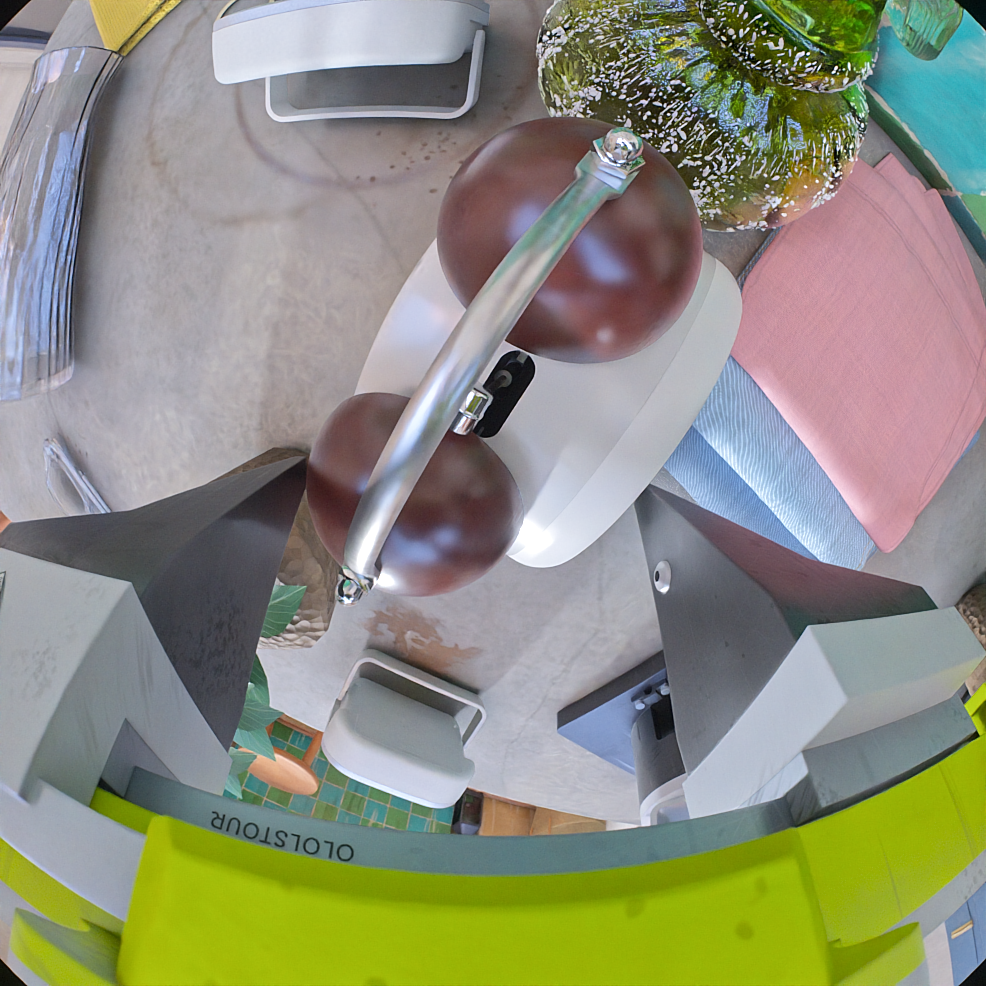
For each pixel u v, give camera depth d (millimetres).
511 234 61
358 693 279
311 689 319
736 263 173
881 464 175
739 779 51
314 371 211
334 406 219
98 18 83
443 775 234
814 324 158
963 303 144
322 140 160
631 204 57
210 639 58
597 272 62
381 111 141
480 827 1800
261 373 213
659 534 91
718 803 54
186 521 58
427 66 142
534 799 371
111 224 174
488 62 140
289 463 93
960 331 148
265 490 78
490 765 345
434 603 268
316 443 93
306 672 310
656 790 225
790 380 164
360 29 81
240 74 90
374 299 194
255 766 1294
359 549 62
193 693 51
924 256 137
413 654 289
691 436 196
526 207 59
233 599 66
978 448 190
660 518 92
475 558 91
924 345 150
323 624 187
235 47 80
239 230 180
